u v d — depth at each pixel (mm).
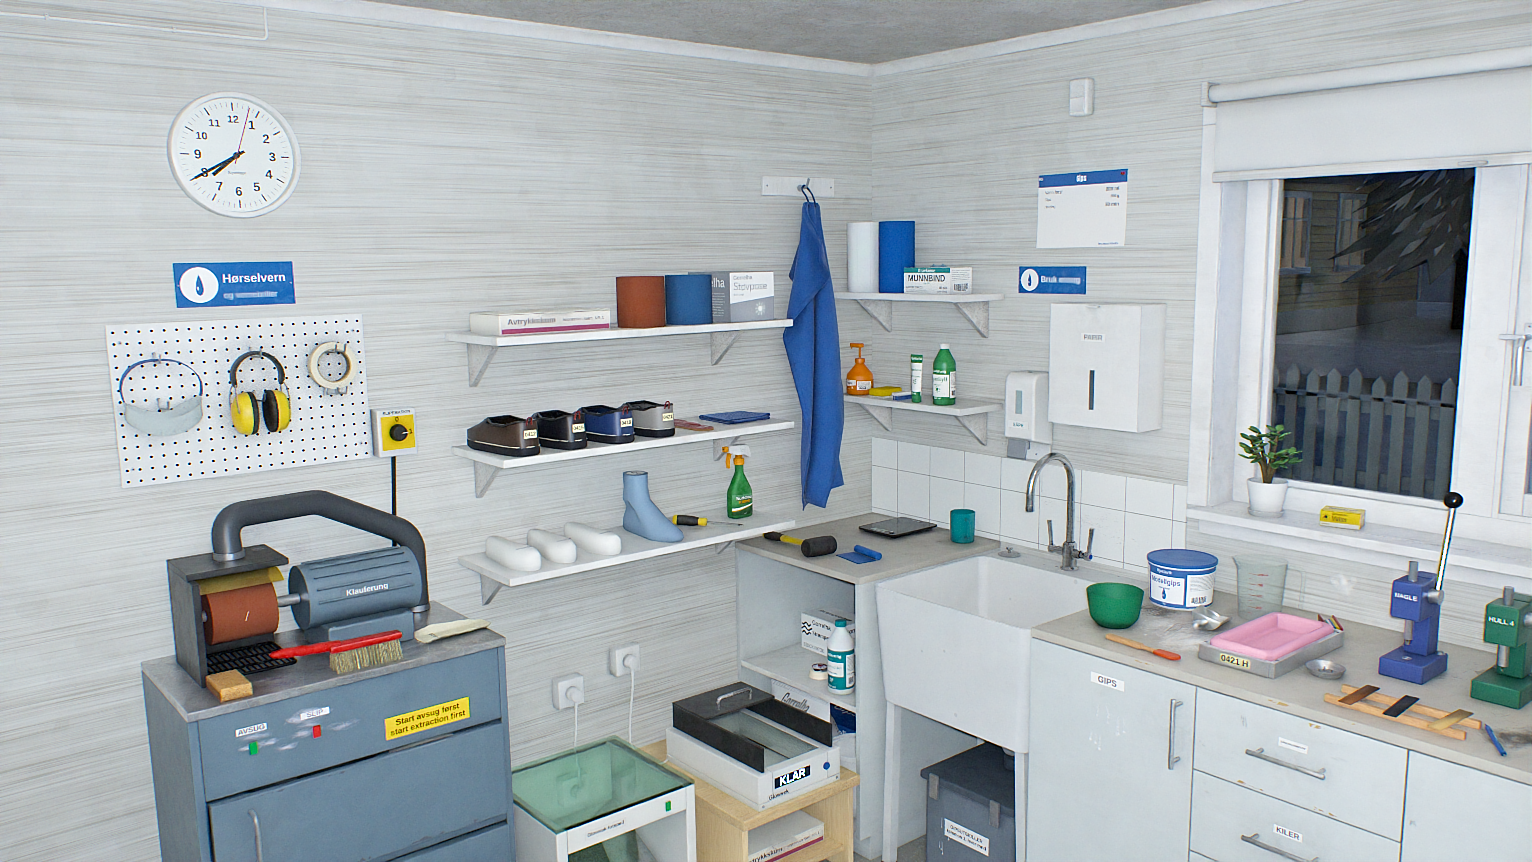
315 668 2579
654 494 3523
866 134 3911
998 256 3573
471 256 3062
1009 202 3517
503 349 3150
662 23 3105
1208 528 3121
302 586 2637
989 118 3539
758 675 3847
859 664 3344
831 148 3819
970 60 3570
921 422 3901
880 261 3714
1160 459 3221
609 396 3382
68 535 2539
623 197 3336
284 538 2835
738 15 3015
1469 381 2709
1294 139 2807
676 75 3404
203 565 2536
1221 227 3006
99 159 2497
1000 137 3516
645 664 3573
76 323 2504
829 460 3760
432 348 3022
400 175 2917
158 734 2578
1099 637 2765
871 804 3443
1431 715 2272
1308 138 2781
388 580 2723
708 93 3483
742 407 3703
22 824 2546
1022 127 3450
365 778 2578
